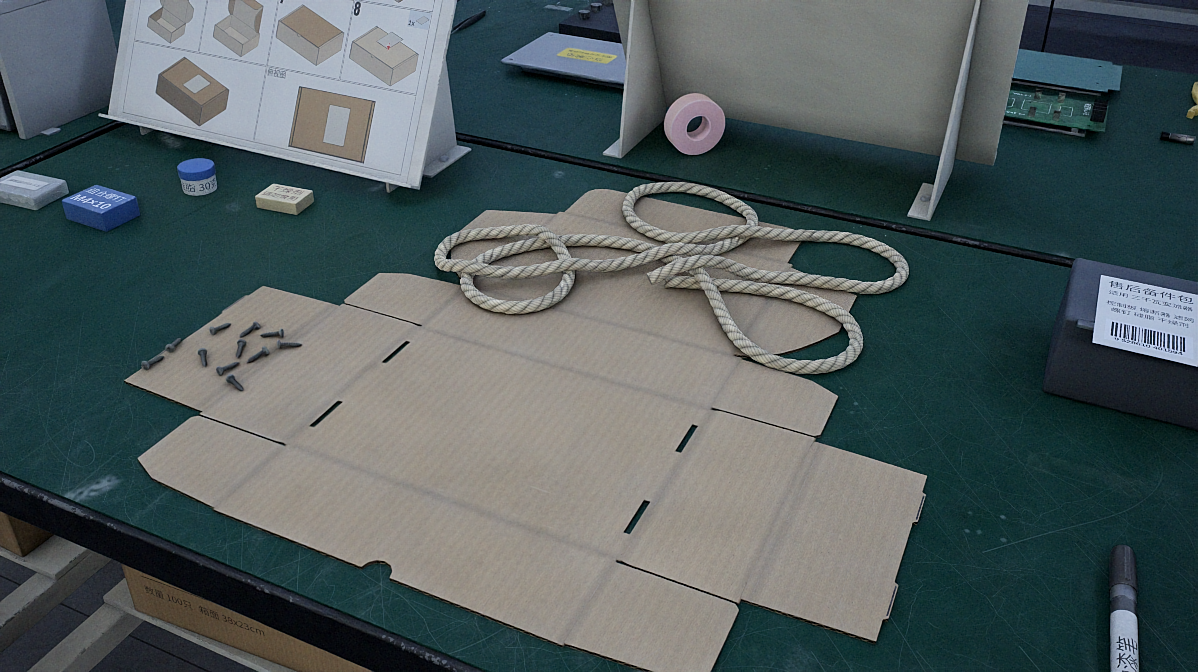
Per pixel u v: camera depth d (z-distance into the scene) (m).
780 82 1.239
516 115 1.367
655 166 1.238
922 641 0.647
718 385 0.865
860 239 1.069
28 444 0.794
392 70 1.143
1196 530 0.732
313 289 0.991
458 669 0.628
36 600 1.459
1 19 1.209
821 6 1.118
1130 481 0.775
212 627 1.367
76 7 1.295
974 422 0.832
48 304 0.962
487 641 0.642
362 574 0.687
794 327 0.940
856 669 0.628
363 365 0.882
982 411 0.845
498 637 0.645
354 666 1.283
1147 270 1.043
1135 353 0.816
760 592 0.675
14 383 0.859
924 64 1.130
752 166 1.242
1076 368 0.842
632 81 1.228
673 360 0.894
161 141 1.280
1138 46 4.188
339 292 0.987
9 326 0.930
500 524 0.724
